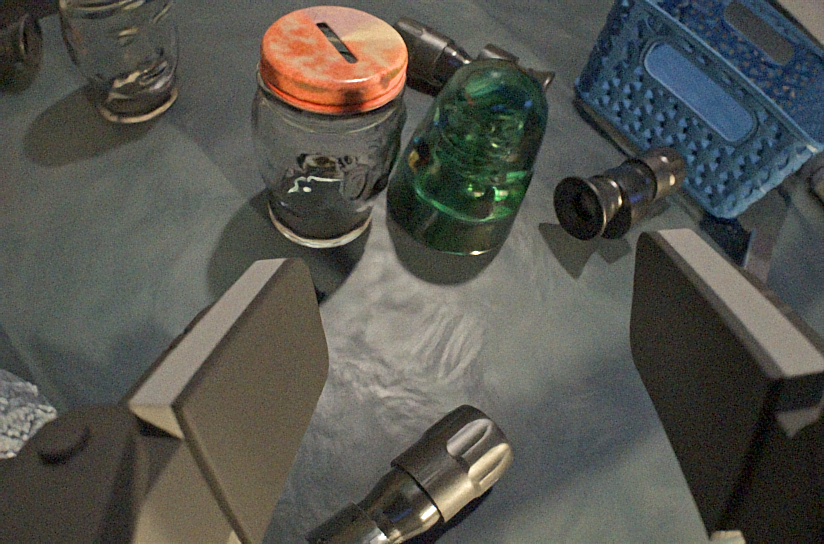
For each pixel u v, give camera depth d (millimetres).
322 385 76
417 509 188
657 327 59
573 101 400
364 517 178
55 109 293
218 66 340
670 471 251
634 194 291
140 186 276
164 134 299
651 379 62
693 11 600
